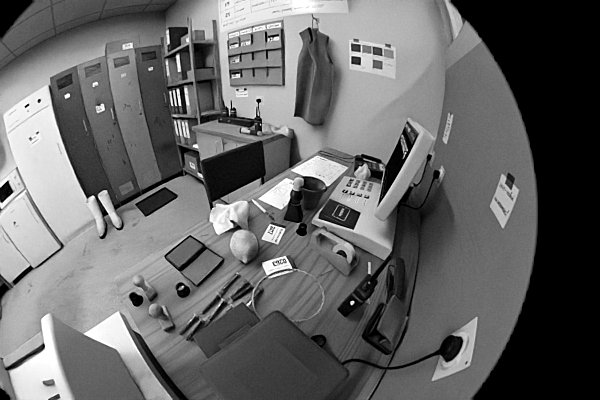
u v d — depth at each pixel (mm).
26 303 810
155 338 329
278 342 216
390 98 681
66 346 140
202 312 381
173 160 2271
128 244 1536
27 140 779
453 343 73
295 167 916
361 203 590
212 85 1646
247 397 155
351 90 837
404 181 318
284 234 567
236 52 1193
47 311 852
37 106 721
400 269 354
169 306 397
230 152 899
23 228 968
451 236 257
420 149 254
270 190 758
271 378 175
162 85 1662
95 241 1567
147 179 2118
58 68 869
